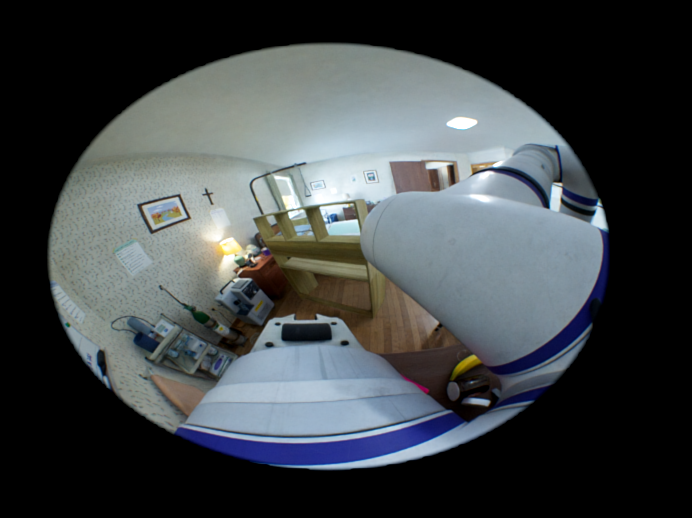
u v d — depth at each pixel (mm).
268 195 2317
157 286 678
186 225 988
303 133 1201
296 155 2132
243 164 1636
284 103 486
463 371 161
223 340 1085
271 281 1567
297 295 1739
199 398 140
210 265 1234
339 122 992
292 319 152
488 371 128
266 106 476
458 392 99
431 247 54
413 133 1275
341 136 1466
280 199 2524
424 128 1028
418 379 204
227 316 1274
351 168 2923
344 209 3232
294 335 96
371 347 918
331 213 3794
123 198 365
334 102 556
